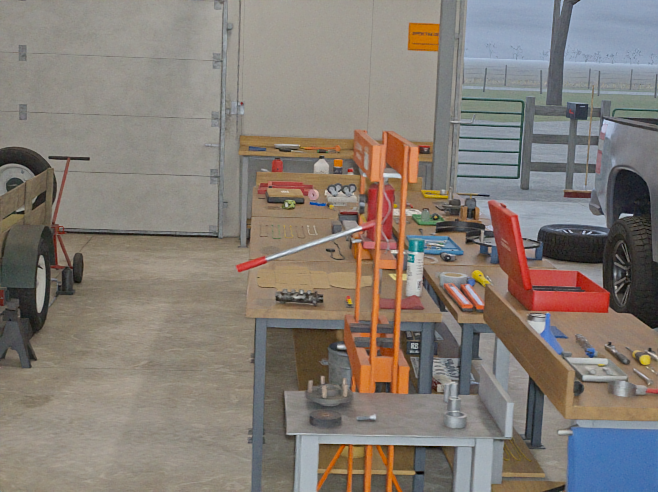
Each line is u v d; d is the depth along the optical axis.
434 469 5.244
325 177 8.401
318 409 3.408
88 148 11.137
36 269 7.163
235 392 6.290
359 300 4.641
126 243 10.831
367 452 3.677
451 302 4.673
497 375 4.332
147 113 11.113
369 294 4.764
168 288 8.905
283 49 11.139
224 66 11.037
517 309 4.593
